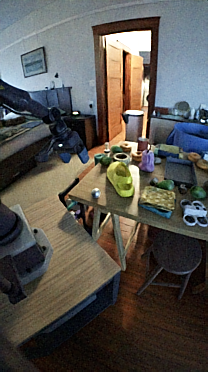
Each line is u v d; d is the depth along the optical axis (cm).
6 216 37.6
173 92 200.7
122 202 65.9
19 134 209.1
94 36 196.6
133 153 96.2
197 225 52.4
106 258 52.4
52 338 58.8
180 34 150.6
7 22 219.7
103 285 46.4
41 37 229.9
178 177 78.8
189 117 195.5
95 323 75.8
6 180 194.2
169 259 69.5
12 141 194.9
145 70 697.3
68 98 275.6
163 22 150.1
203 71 164.7
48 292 41.7
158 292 89.9
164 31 156.8
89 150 289.0
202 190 61.5
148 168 83.6
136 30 173.6
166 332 67.6
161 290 90.8
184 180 76.3
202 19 127.8
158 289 91.7
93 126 282.5
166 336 65.7
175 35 154.1
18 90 31.5
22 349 38.8
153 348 61.2
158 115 204.6
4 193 188.7
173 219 56.1
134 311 80.9
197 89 182.0
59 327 63.9
